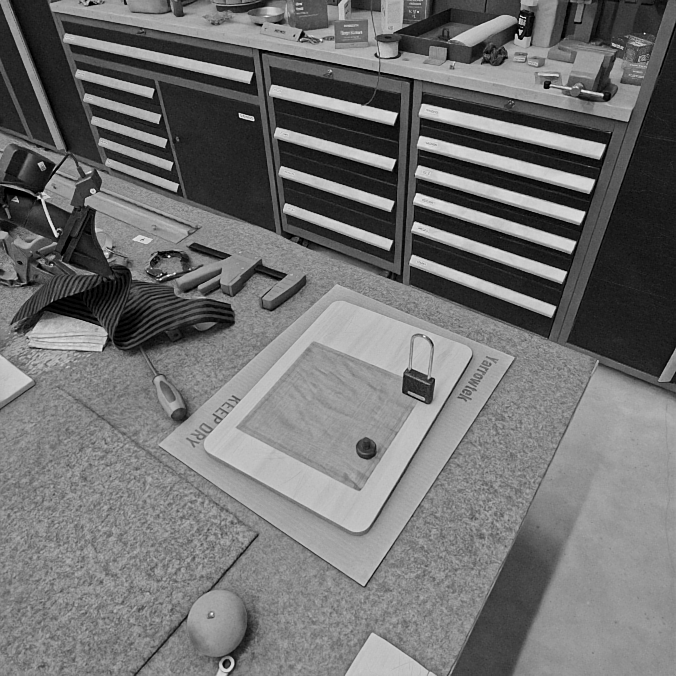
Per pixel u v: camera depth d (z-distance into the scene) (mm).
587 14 1732
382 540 757
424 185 1987
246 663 654
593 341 1950
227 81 2247
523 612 1434
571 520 1615
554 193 1714
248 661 656
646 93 1405
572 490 1686
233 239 1320
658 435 1821
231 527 778
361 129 2001
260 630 681
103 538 771
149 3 2314
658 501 1648
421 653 656
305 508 791
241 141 2410
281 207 2511
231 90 2264
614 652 1355
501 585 1487
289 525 777
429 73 1708
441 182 1901
